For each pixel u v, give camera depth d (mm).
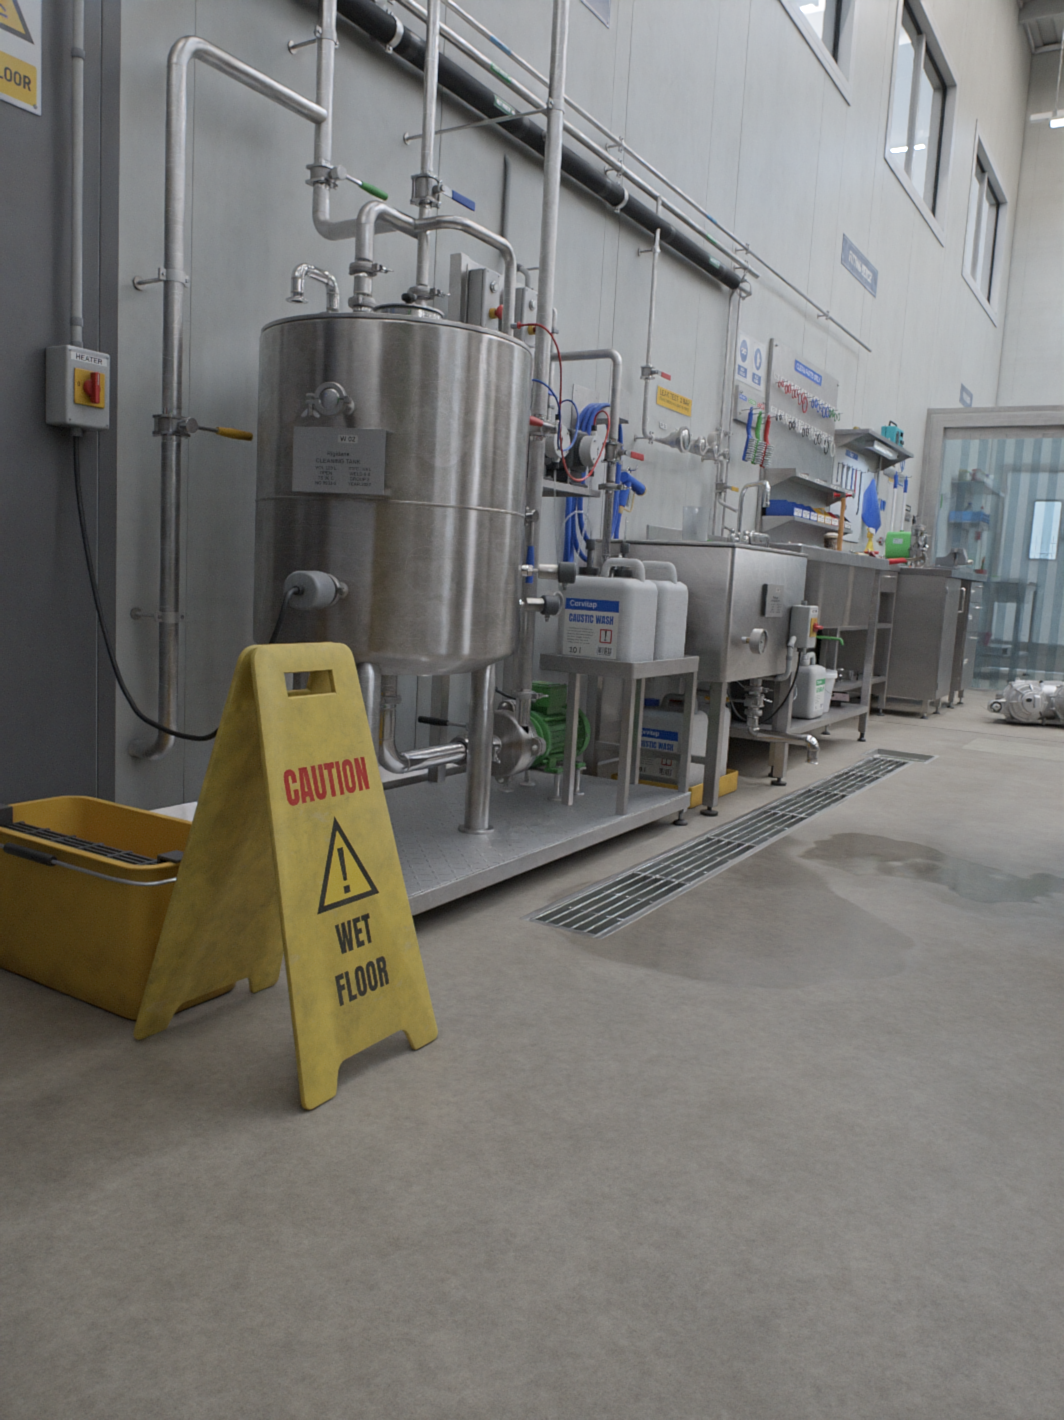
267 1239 1152
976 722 6366
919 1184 1329
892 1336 1052
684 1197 1274
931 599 6293
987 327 10478
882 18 6455
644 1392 962
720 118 4628
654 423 4412
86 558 2135
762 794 3789
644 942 2169
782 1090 1560
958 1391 983
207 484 2464
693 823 3271
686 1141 1403
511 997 1850
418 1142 1365
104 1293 1052
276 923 1780
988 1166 1380
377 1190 1254
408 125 2912
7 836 1781
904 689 6416
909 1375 1000
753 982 1982
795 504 5615
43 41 2007
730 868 2774
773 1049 1698
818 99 5653
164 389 2201
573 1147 1373
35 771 2170
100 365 2113
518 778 3314
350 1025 1511
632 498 4318
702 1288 1110
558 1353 1006
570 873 2645
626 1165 1337
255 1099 1451
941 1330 1065
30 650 2131
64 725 2216
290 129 2554
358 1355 989
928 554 8718
